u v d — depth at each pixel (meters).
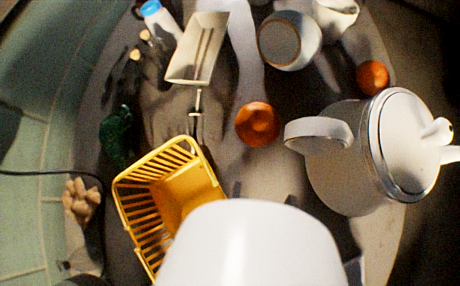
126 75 0.342
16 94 0.180
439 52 0.773
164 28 0.275
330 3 0.217
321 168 0.163
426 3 0.691
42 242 0.232
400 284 0.560
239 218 0.054
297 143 0.159
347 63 0.251
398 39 0.918
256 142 0.216
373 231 0.190
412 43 0.876
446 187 0.610
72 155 0.335
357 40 0.255
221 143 0.266
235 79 0.284
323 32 0.238
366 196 0.117
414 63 0.850
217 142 0.267
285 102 0.259
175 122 0.289
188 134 0.279
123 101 0.326
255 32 0.298
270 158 0.247
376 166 0.093
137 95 0.320
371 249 0.184
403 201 0.082
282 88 0.265
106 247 0.268
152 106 0.306
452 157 0.074
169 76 0.278
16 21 0.122
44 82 0.251
